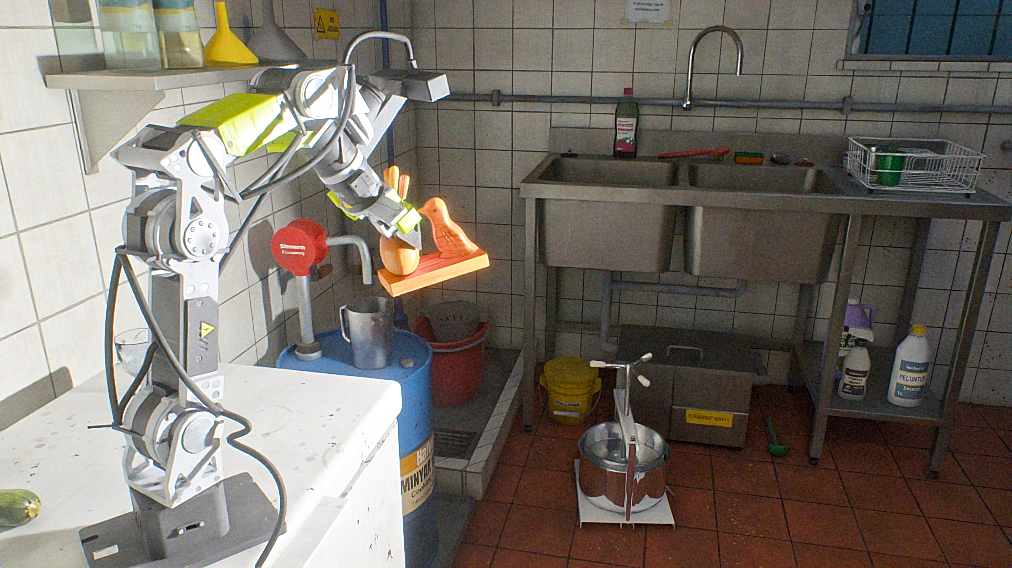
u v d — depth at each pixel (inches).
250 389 42.85
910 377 89.87
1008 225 100.63
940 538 80.61
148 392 28.40
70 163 47.89
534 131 110.14
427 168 115.66
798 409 107.83
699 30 100.72
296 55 62.20
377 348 68.29
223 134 27.10
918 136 99.33
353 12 88.43
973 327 84.12
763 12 98.32
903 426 103.32
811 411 107.28
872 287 107.23
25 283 45.15
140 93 46.83
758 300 111.45
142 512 27.95
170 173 25.36
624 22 102.34
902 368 90.07
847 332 96.18
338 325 90.88
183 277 27.02
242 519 30.95
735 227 86.95
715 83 102.54
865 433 101.50
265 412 40.29
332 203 86.66
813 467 93.58
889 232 104.21
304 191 79.63
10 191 43.63
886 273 106.16
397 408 43.64
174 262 26.49
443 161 114.72
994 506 86.06
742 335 103.79
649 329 105.74
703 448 97.73
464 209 116.62
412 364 69.68
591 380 100.99
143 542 29.34
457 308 112.08
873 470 92.99
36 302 46.06
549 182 88.91
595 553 78.12
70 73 46.12
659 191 85.65
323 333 76.23
